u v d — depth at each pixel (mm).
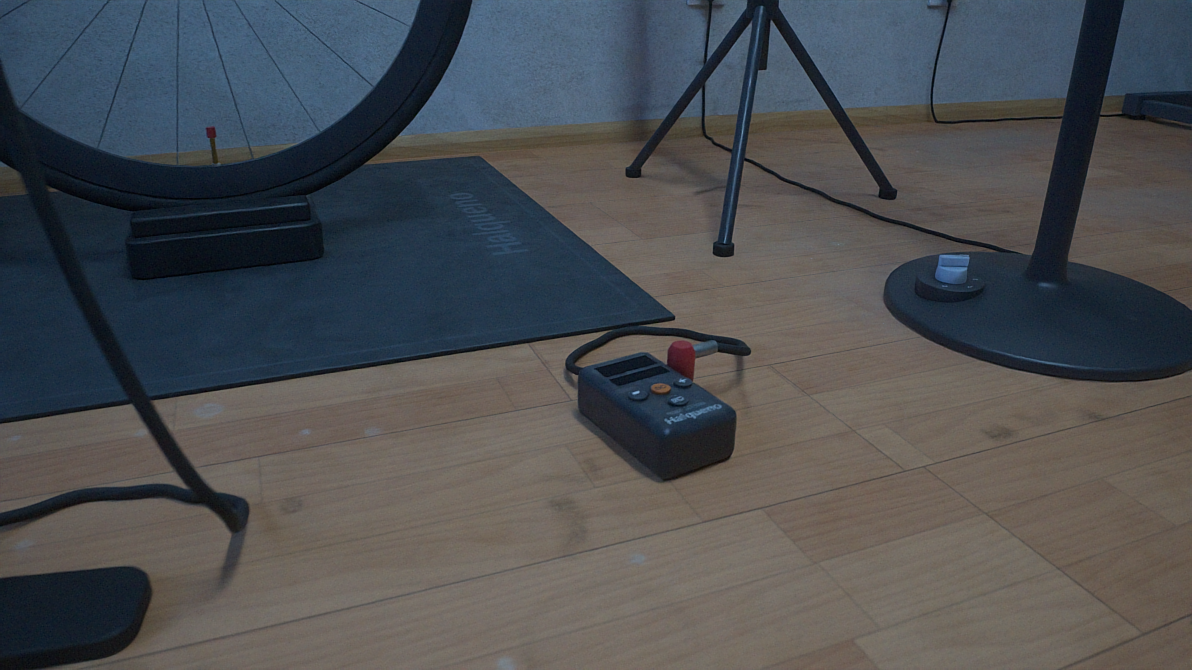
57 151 938
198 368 765
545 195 1335
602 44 1631
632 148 1658
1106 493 610
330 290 943
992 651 470
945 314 865
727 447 639
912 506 596
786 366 796
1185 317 866
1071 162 835
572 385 757
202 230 984
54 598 478
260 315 877
